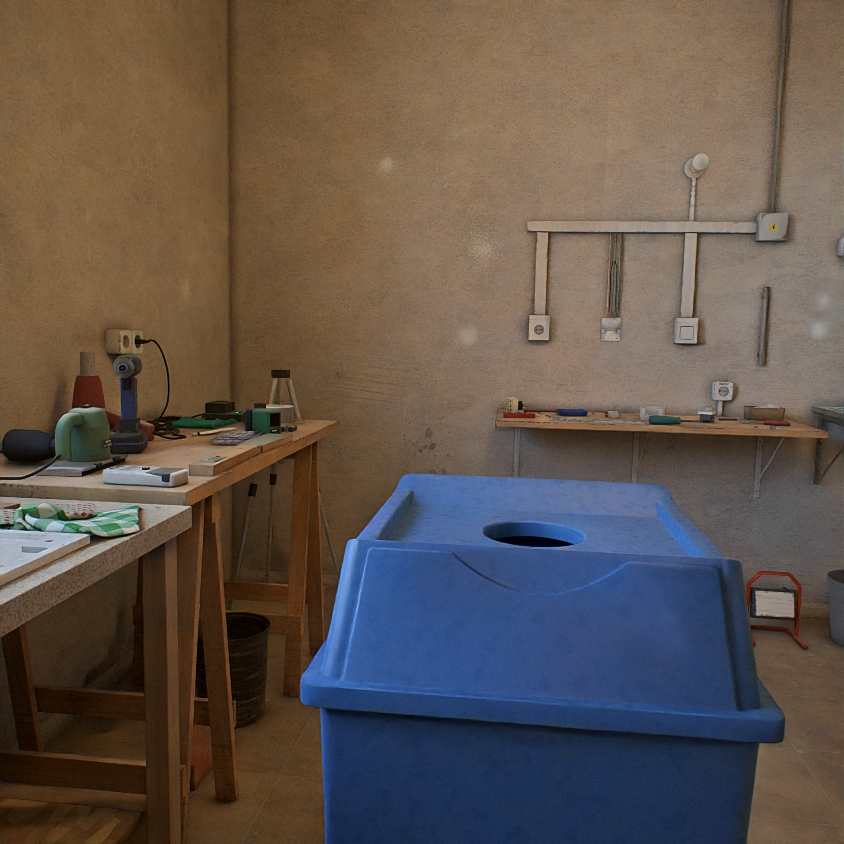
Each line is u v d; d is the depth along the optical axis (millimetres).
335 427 2496
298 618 2290
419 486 1242
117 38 2237
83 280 2106
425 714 824
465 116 2996
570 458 3092
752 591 2841
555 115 2956
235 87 3091
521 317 3054
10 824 1328
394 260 3090
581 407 3065
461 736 844
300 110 3070
